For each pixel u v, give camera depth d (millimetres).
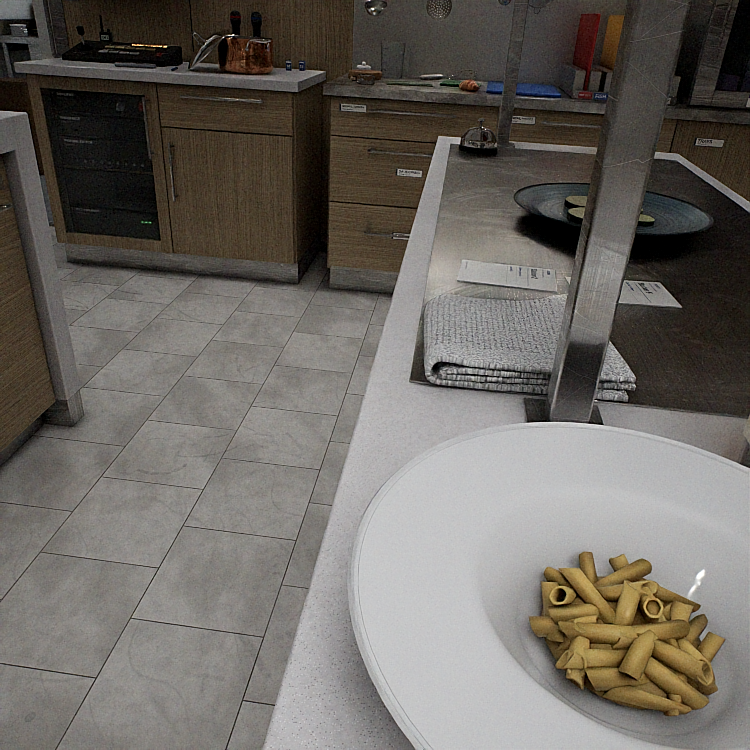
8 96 4598
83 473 1873
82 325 2706
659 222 1014
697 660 296
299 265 3211
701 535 352
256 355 2553
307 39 3176
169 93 2815
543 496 368
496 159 1440
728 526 350
